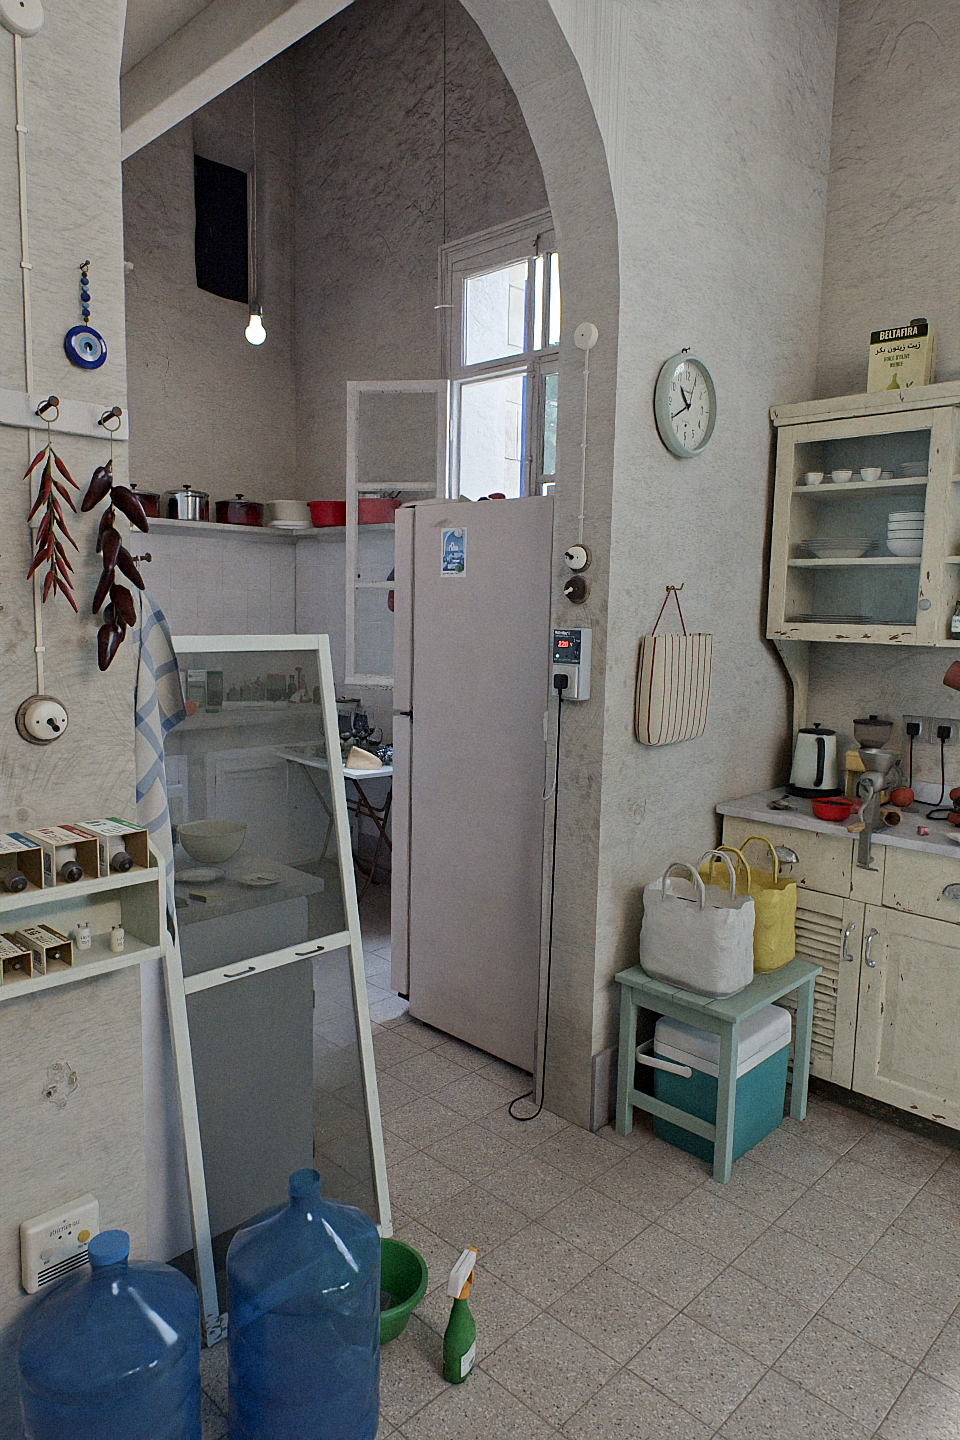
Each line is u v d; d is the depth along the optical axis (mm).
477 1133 2668
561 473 2590
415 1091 2890
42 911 1507
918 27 2922
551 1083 2781
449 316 4409
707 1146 2546
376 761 4215
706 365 2648
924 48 2915
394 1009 3468
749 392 2923
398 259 4623
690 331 2659
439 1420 1728
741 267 2818
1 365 1389
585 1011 2669
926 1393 1811
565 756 2653
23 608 1445
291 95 5107
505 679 2902
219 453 5017
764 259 2908
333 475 5128
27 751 1471
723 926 2438
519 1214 2317
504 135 4103
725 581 2933
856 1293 2073
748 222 2820
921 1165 2559
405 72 4510
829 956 2788
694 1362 1873
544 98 2321
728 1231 2270
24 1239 1519
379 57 4623
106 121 1461
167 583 4872
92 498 1446
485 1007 3069
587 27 2226
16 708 1453
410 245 4562
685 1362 1873
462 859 3095
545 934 2755
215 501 5028
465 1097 2861
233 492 5100
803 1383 1828
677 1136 2613
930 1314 2015
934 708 3035
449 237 4390
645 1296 2050
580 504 2546
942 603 2727
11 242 1382
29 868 1418
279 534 5065
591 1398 1784
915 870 2591
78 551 1428
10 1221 1526
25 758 1470
